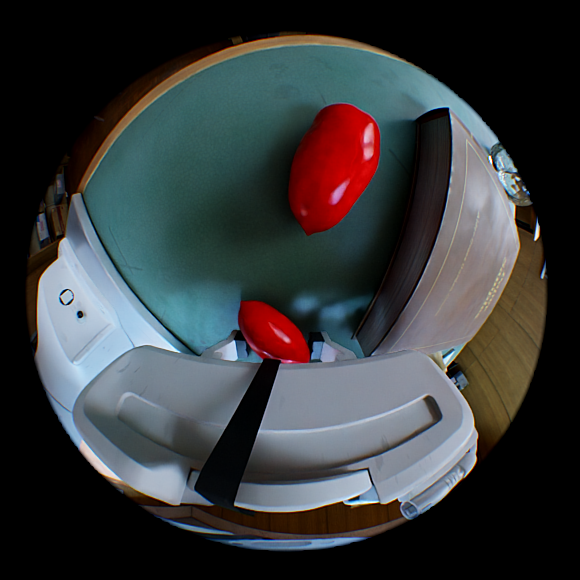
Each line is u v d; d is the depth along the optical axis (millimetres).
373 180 66
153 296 109
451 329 98
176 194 67
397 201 71
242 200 74
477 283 66
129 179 52
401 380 52
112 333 99
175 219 76
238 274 100
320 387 56
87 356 56
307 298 112
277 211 79
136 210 67
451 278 64
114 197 55
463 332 109
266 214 80
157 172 56
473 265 57
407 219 75
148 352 61
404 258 82
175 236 82
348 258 95
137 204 65
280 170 66
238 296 110
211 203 74
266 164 63
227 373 61
